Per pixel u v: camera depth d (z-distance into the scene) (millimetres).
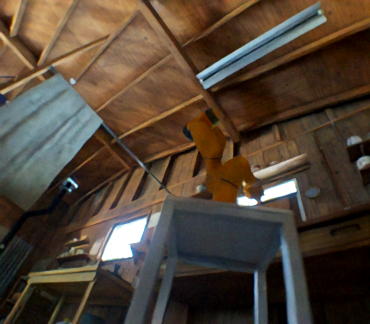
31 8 2921
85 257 3021
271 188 2001
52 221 5031
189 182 2941
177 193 2926
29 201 1379
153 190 3604
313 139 2089
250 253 857
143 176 4066
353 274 880
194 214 696
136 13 2420
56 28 2876
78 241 3432
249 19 2102
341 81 2157
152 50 2777
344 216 825
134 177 4512
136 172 4643
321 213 1516
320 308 1106
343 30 1794
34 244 4424
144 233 2718
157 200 3069
